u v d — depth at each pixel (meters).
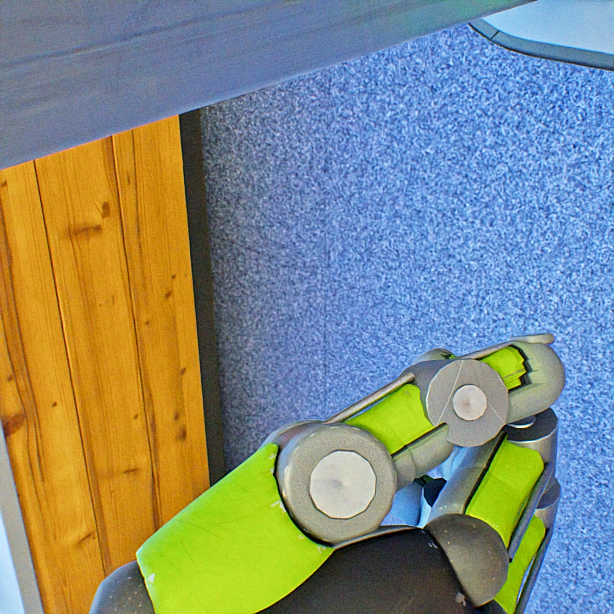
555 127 1.033
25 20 0.340
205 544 0.162
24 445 1.299
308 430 0.175
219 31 0.415
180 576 0.160
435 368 0.184
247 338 1.548
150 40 0.387
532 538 0.209
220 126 1.383
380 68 1.154
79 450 1.385
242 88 0.439
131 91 0.389
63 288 1.260
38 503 1.357
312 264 1.375
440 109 1.121
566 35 0.723
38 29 0.345
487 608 0.179
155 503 1.565
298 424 0.187
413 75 1.126
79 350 1.319
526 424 0.202
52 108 0.362
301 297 1.420
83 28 0.360
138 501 1.529
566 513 1.252
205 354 1.597
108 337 1.354
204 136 1.414
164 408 1.502
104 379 1.376
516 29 0.748
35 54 0.348
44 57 0.353
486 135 1.095
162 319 1.430
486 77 1.064
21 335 1.231
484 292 1.190
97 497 1.450
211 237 1.502
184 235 1.406
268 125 1.318
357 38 0.493
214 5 0.408
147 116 0.400
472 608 0.172
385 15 0.505
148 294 1.388
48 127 0.363
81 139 0.378
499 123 1.077
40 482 1.346
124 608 0.160
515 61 1.032
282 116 1.293
